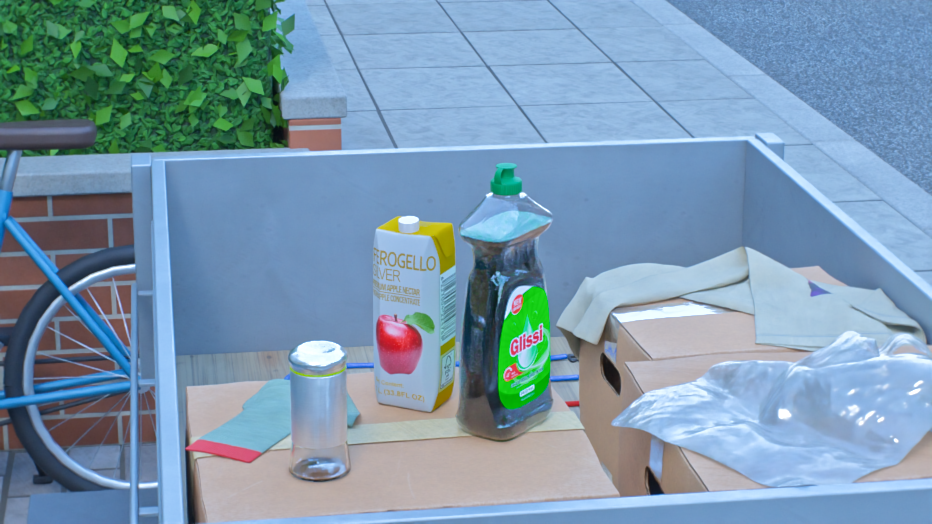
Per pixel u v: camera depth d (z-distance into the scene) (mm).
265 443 1998
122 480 3563
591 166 3110
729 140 3133
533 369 2031
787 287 2567
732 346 2395
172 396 2097
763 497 1866
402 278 2043
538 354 2034
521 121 6319
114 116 3827
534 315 2014
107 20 3771
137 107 3829
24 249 3449
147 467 3756
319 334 3123
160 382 2135
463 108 6483
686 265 3183
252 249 3066
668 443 2045
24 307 3487
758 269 2593
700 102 6577
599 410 2576
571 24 7810
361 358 3087
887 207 5426
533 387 2036
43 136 3383
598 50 7351
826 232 2776
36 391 3549
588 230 3141
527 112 6436
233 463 1962
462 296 3141
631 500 1856
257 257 3071
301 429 1907
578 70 7033
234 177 3028
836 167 5814
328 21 7850
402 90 6723
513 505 1845
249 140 3879
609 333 2516
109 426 3841
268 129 3888
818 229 2809
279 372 3029
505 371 1987
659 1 8278
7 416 3803
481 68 7058
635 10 8097
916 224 5278
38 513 2526
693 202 3154
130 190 3698
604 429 2559
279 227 3062
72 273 3476
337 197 3062
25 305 3489
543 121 6322
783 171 2958
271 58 3870
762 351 2392
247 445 1992
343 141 6073
